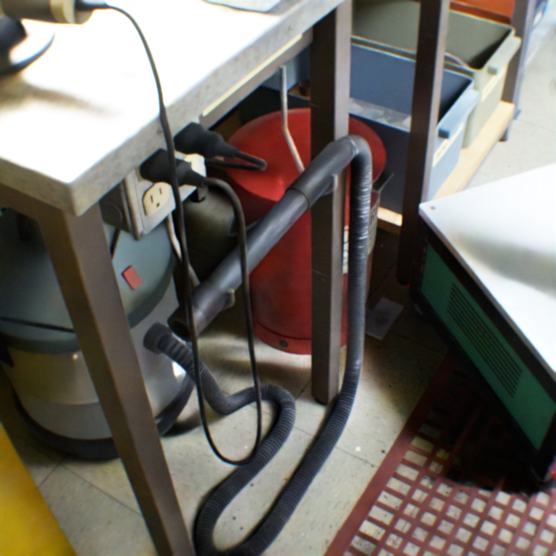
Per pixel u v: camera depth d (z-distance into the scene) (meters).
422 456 1.385
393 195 1.629
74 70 0.643
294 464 1.384
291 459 1.392
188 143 0.662
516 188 1.445
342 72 0.965
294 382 1.516
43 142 0.567
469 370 1.418
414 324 1.612
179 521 1.038
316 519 1.304
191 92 0.617
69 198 0.542
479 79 1.671
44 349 1.110
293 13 0.711
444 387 1.494
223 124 1.926
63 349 1.112
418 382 1.505
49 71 0.645
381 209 1.676
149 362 1.239
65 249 0.638
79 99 0.608
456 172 1.764
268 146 1.350
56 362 1.142
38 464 1.391
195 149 0.662
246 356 1.566
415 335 1.591
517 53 1.860
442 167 1.657
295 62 1.861
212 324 1.629
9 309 1.100
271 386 1.472
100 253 0.666
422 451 1.390
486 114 1.857
